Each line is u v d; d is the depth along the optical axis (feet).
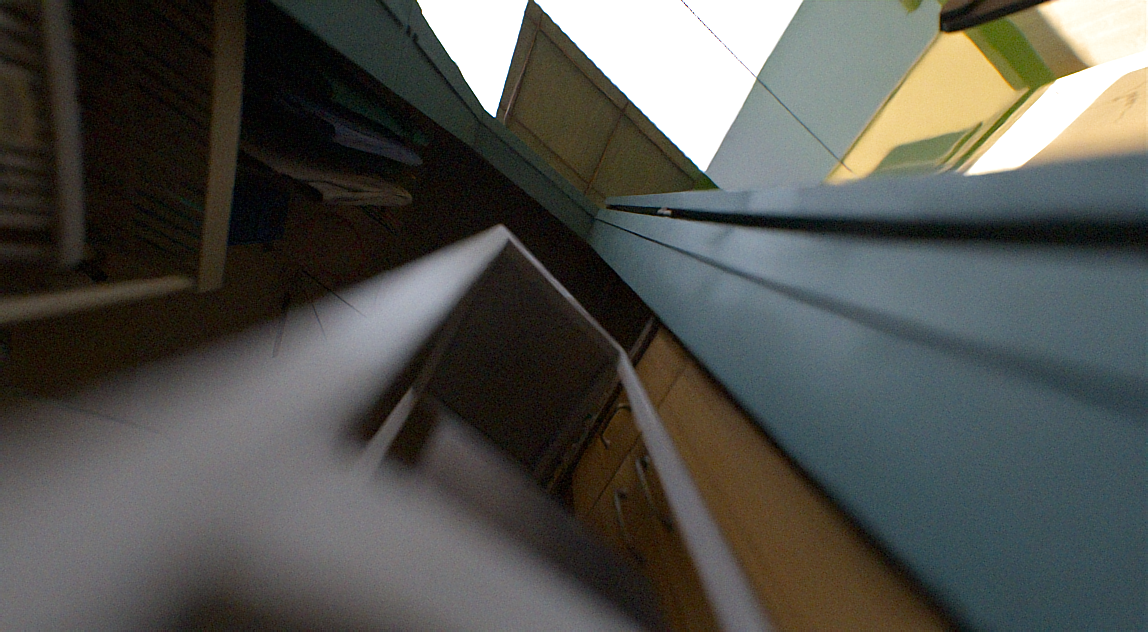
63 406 2.436
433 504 0.595
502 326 2.255
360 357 0.425
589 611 0.492
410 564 0.307
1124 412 0.615
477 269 1.058
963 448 0.714
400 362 0.566
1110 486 0.598
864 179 1.164
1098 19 5.884
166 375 3.895
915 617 0.895
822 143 5.723
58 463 0.219
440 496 0.616
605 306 8.572
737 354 1.335
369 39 2.225
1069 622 0.583
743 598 0.879
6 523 0.199
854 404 0.894
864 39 5.801
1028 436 0.664
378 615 0.267
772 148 6.275
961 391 0.747
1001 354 0.704
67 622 0.189
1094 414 0.630
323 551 0.268
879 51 5.871
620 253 3.505
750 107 6.109
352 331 0.447
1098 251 0.934
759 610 0.894
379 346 0.465
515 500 0.760
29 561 0.195
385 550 0.300
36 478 0.212
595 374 2.420
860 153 6.382
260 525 0.254
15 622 0.184
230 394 0.294
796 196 1.425
